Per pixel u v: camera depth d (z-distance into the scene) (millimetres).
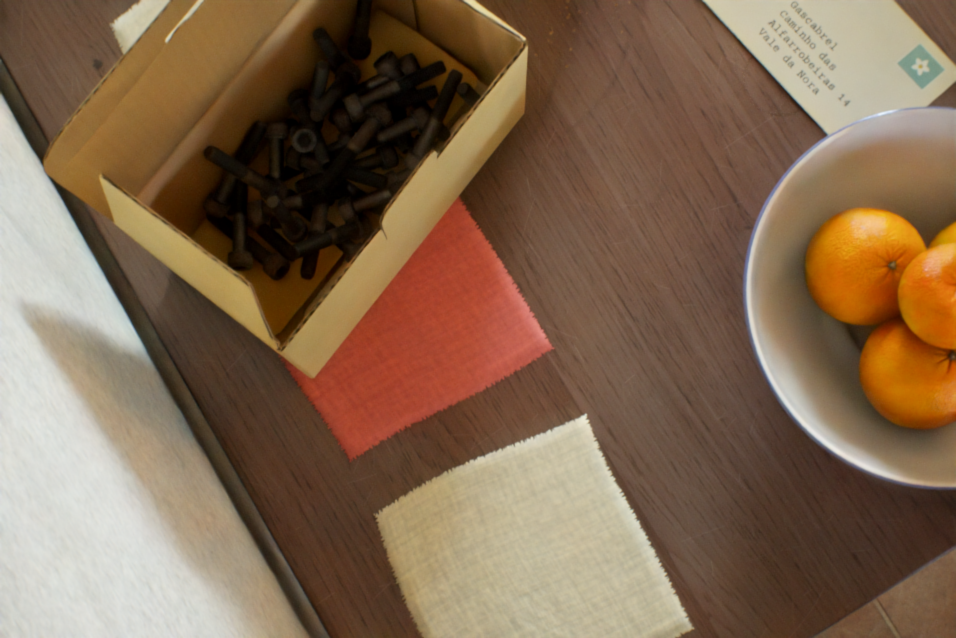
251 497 952
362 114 925
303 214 941
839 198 938
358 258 834
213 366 965
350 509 950
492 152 979
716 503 948
